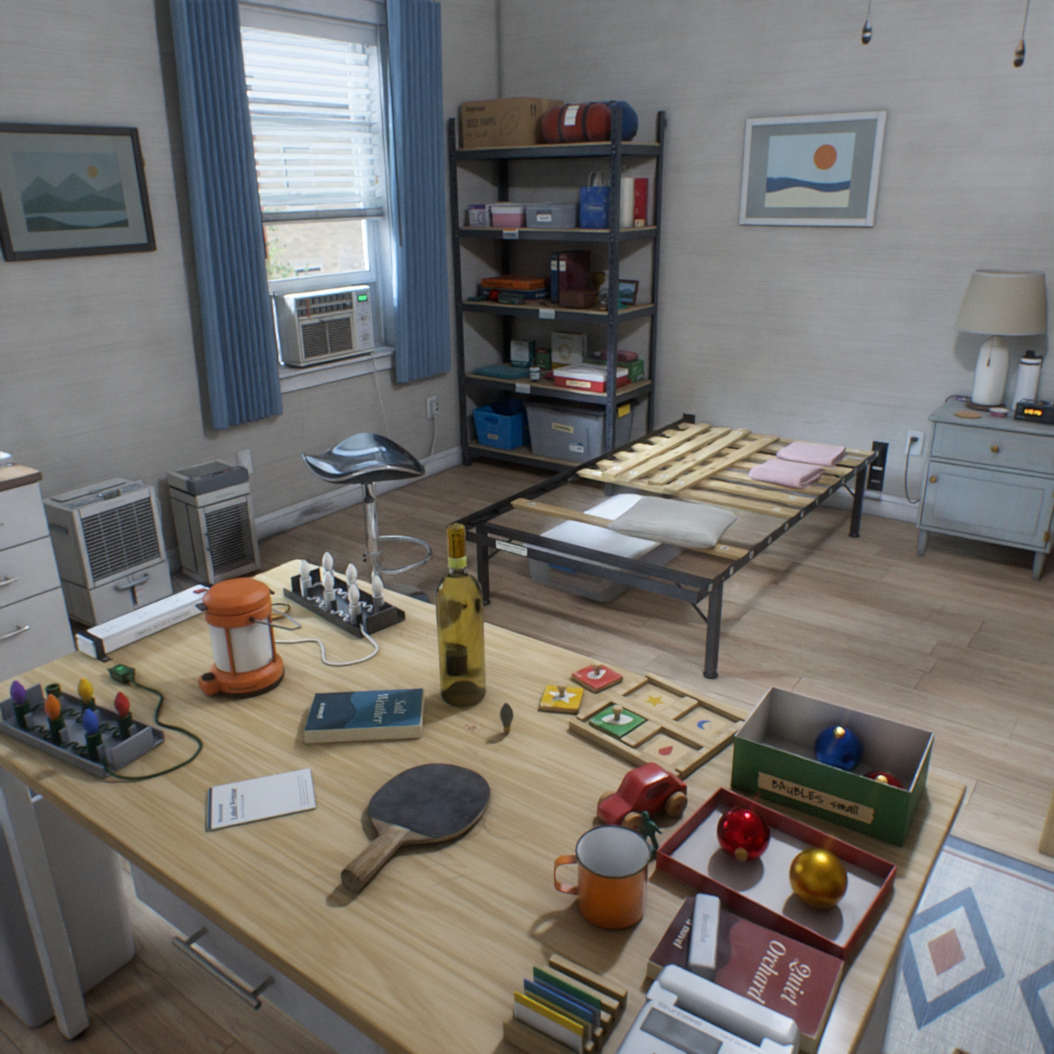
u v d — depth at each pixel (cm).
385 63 413.6
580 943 98.4
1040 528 348.5
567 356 489.5
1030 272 355.6
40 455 323.8
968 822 224.7
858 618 329.4
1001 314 343.2
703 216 436.1
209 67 331.4
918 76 364.8
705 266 443.1
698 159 429.2
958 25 351.5
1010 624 323.0
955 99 359.5
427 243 442.7
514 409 529.3
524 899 104.5
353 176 416.1
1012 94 347.8
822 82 386.7
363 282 443.5
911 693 281.1
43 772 128.9
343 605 177.3
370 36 405.8
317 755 131.6
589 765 128.3
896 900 103.4
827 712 128.0
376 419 457.4
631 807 114.2
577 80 454.2
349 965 96.1
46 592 273.4
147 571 333.4
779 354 434.0
